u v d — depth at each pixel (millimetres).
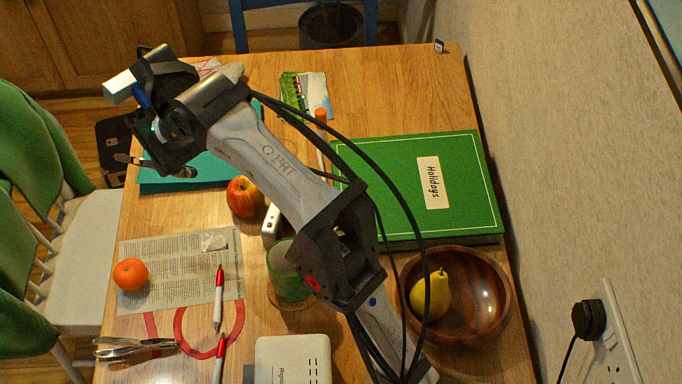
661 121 674
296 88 1458
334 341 1124
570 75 911
